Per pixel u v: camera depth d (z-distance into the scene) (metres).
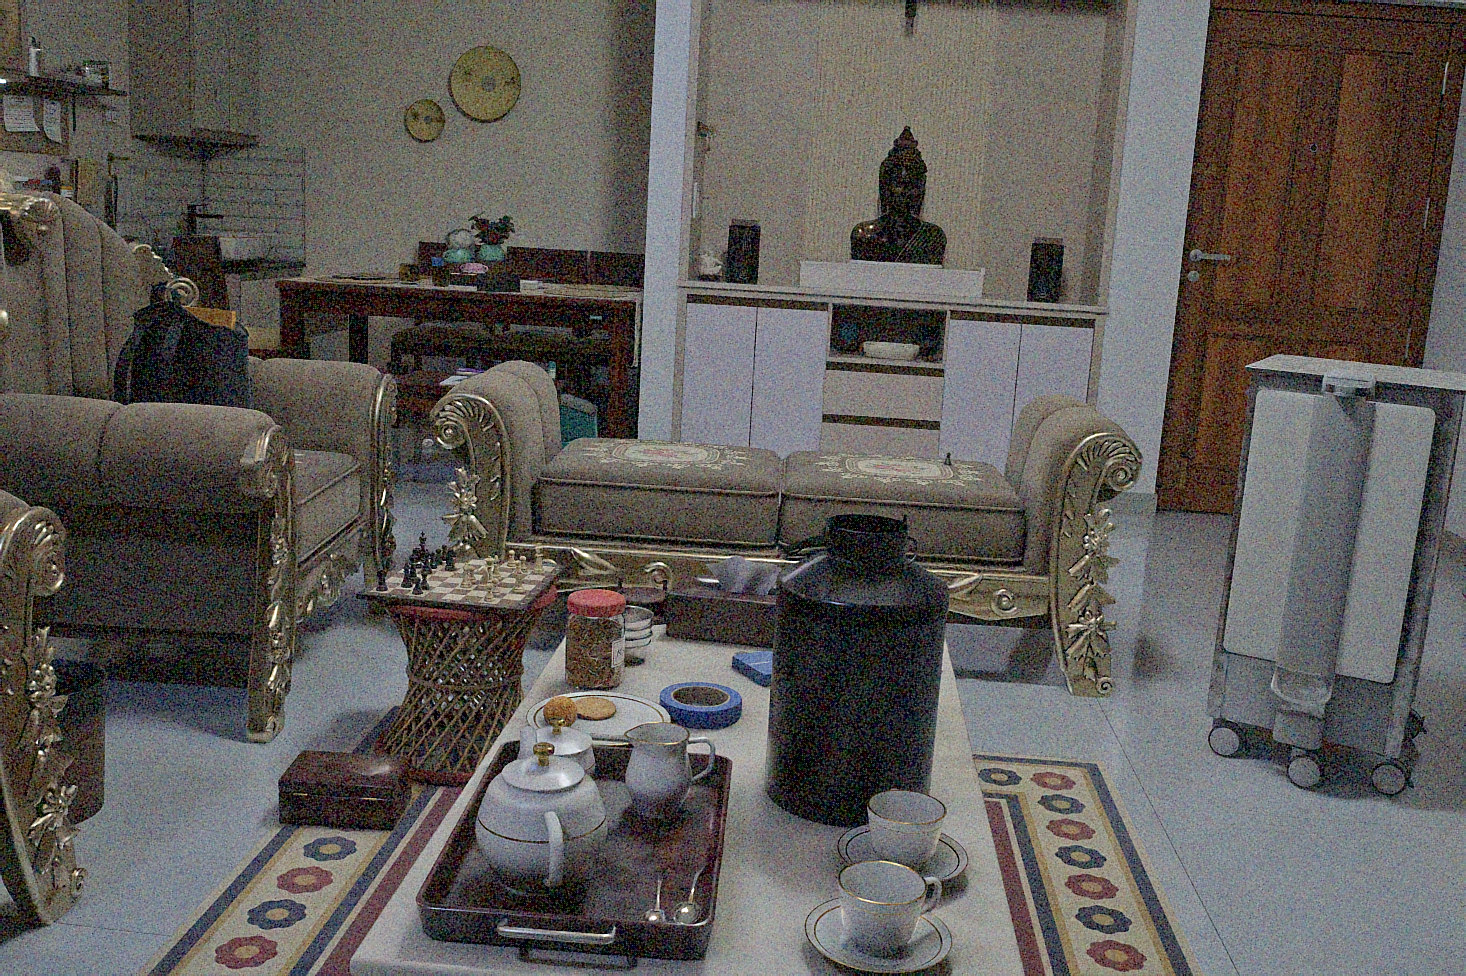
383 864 2.265
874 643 1.461
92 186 5.747
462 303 5.433
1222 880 2.380
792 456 3.682
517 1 6.595
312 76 6.750
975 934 1.292
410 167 6.801
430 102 6.687
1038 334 5.343
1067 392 5.379
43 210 3.029
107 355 3.384
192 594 2.823
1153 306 5.303
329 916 2.089
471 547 3.294
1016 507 3.279
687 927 1.204
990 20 5.509
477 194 6.800
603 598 1.890
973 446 5.453
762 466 3.478
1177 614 4.061
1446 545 5.043
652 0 6.542
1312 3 5.138
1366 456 2.618
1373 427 2.608
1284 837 2.566
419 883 1.329
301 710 2.928
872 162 5.669
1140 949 2.125
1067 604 3.257
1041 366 5.367
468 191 6.801
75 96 5.681
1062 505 3.208
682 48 5.256
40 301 3.145
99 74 5.564
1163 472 5.566
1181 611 4.096
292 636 2.851
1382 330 5.379
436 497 5.074
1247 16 5.187
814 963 1.227
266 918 2.071
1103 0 5.429
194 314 3.221
